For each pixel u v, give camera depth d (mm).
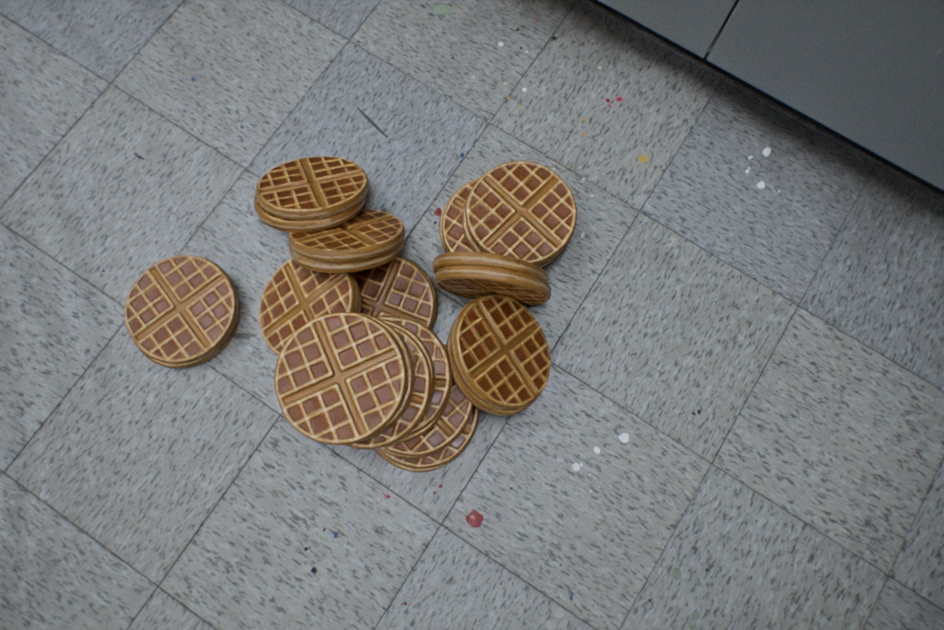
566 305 1059
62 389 1022
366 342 855
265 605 951
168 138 1124
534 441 1008
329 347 858
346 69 1157
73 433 1006
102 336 1042
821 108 995
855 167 1119
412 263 1054
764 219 1096
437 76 1155
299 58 1161
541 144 1125
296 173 1044
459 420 940
